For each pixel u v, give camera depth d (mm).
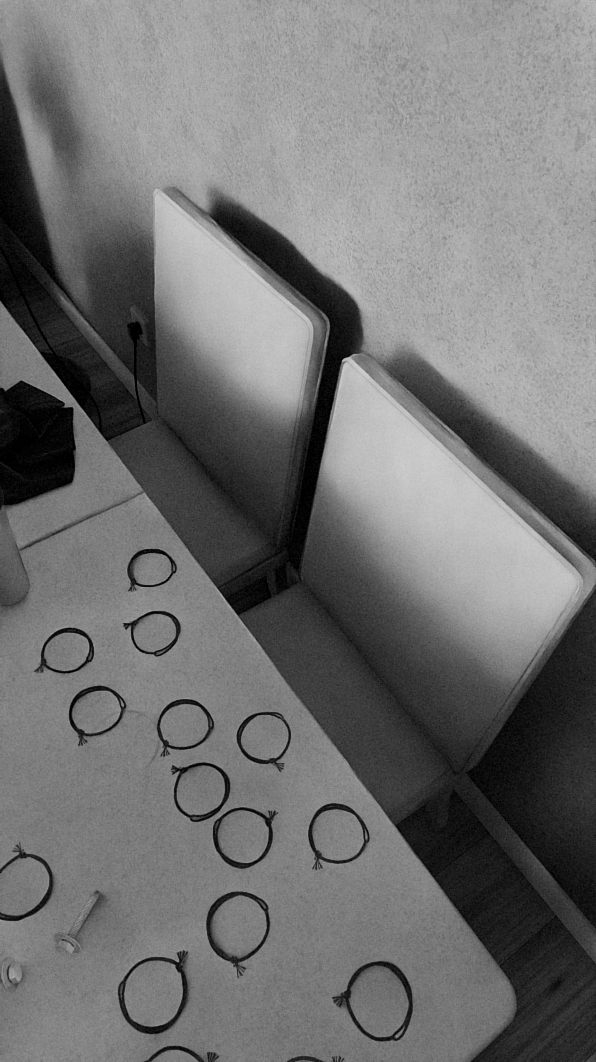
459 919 875
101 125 1772
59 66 1824
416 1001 826
